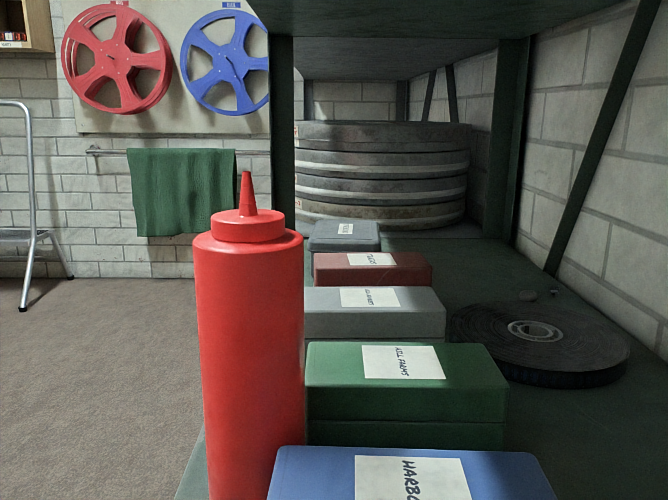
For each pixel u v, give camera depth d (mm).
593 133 595
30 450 1116
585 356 443
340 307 432
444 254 814
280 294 245
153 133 2085
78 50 1979
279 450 251
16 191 2138
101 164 2114
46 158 2104
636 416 386
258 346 246
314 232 716
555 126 737
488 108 1042
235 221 242
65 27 1957
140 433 1177
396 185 942
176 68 2002
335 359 342
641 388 425
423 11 605
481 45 916
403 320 429
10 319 1800
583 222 656
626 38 529
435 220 986
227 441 261
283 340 252
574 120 681
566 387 421
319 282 542
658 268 507
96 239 2197
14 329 1719
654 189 514
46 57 2002
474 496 222
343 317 427
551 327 503
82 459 1089
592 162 619
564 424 375
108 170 2121
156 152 2020
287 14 633
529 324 509
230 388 252
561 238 693
